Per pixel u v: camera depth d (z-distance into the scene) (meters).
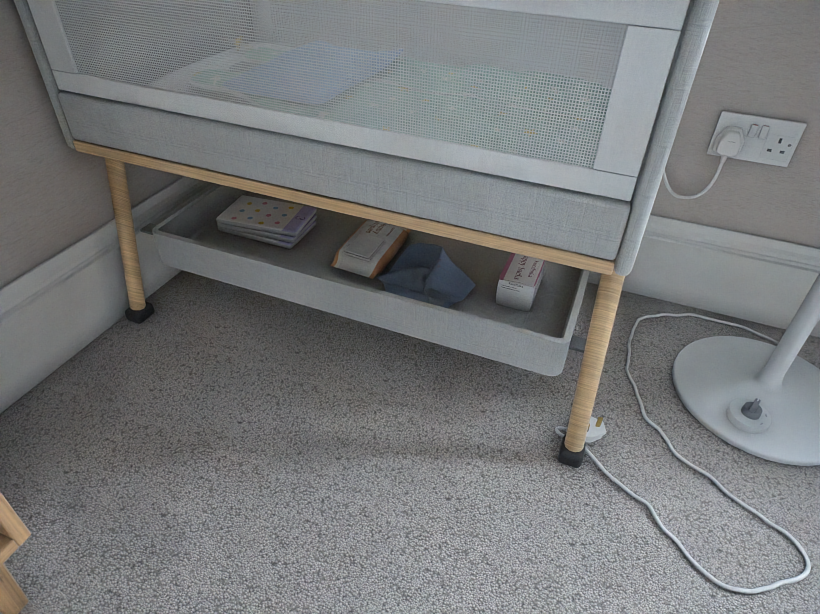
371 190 0.792
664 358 1.196
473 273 1.172
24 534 0.701
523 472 0.968
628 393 1.116
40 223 1.039
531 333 0.928
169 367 1.138
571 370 1.161
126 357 1.157
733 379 1.105
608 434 1.036
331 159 0.788
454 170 0.732
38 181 1.015
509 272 1.074
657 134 0.612
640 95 0.600
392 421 1.046
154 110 0.866
